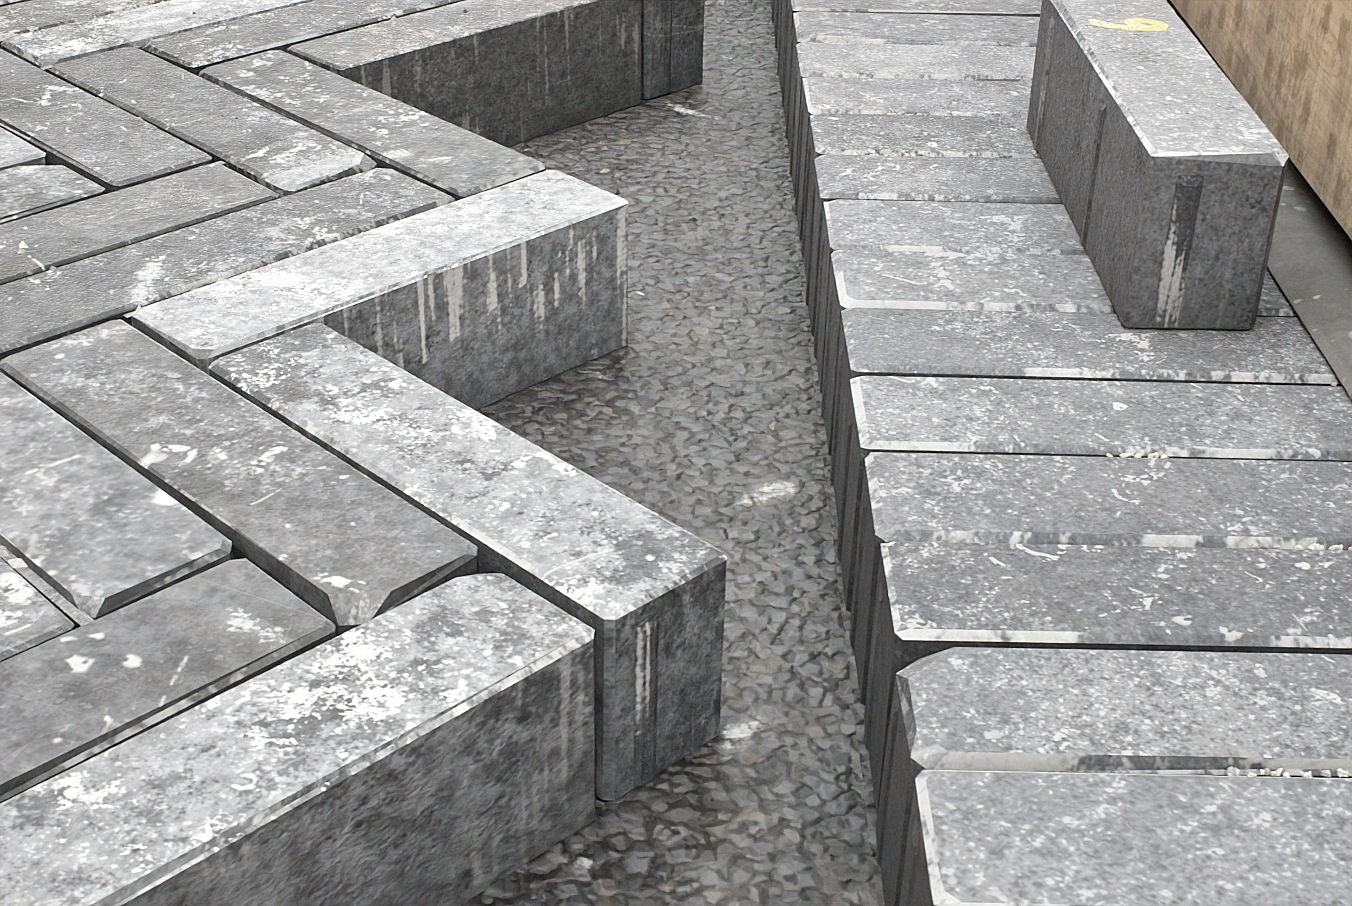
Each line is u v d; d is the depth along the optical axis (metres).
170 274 0.800
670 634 0.614
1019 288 0.805
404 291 0.801
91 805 0.508
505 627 0.584
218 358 0.743
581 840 0.614
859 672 0.684
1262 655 0.578
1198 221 0.747
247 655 0.568
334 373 0.724
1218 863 0.497
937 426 0.699
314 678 0.559
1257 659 0.577
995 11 1.152
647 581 0.606
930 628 0.586
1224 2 0.987
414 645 0.574
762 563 0.757
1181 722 0.549
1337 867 0.497
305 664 0.565
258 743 0.532
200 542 0.621
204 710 0.545
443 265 0.814
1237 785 0.525
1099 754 0.535
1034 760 0.535
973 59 1.072
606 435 0.845
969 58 1.074
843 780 0.642
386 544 0.623
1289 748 0.540
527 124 1.154
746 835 0.617
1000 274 0.817
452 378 0.843
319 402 0.704
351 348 0.743
